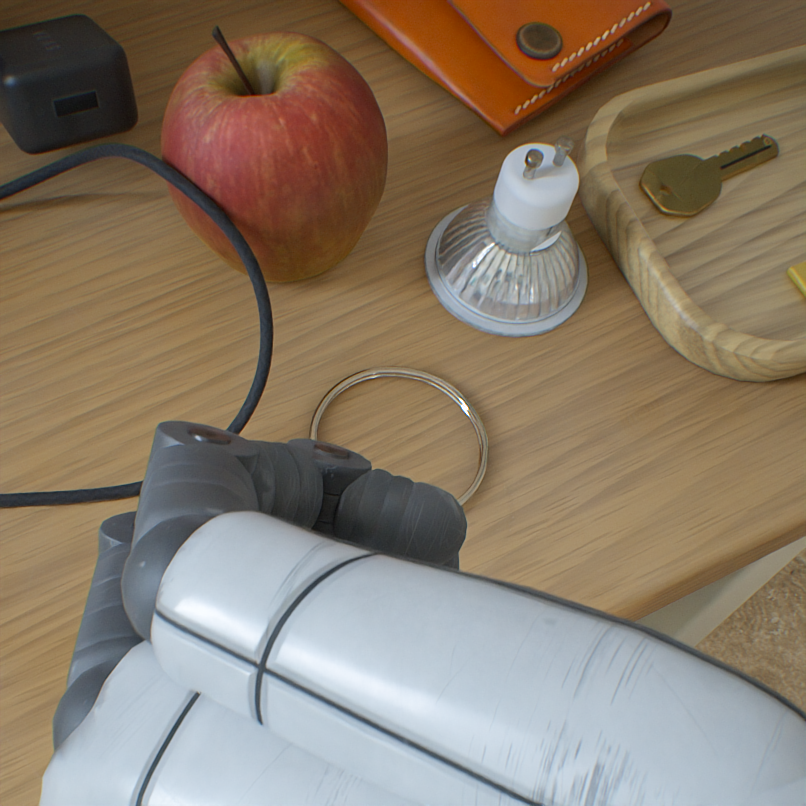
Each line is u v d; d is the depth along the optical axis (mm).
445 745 102
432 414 341
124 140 367
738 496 341
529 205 322
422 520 166
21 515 315
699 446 346
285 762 111
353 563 112
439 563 170
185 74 316
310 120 299
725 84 384
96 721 124
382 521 167
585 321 359
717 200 376
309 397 338
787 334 358
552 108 391
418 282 358
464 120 385
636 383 352
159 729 118
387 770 105
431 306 355
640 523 334
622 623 106
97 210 355
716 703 97
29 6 384
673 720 96
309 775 110
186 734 116
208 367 338
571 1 380
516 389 347
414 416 340
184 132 306
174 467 141
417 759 103
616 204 356
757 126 390
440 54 379
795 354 342
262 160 299
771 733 96
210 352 341
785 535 344
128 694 122
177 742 116
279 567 113
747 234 372
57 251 348
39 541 312
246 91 313
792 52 388
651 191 371
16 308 339
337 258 340
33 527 314
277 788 110
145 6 389
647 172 374
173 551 120
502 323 352
